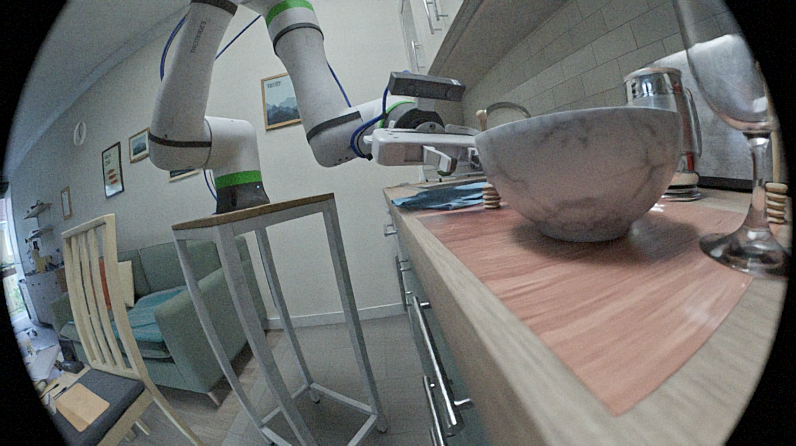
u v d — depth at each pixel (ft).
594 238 0.363
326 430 2.761
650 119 0.212
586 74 1.767
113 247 1.777
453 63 3.291
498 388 0.181
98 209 4.770
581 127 0.259
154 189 4.924
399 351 4.447
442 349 1.293
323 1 4.555
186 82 1.164
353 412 3.088
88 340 1.651
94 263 1.647
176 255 4.267
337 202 5.354
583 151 0.269
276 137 5.032
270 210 1.636
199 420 2.639
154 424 2.249
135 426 2.032
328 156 1.543
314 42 1.482
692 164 0.451
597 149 0.257
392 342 4.763
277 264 5.474
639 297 0.193
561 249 0.381
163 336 2.581
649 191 0.259
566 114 0.266
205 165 1.639
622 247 0.324
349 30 4.746
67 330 2.473
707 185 0.566
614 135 0.239
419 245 0.589
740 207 0.292
